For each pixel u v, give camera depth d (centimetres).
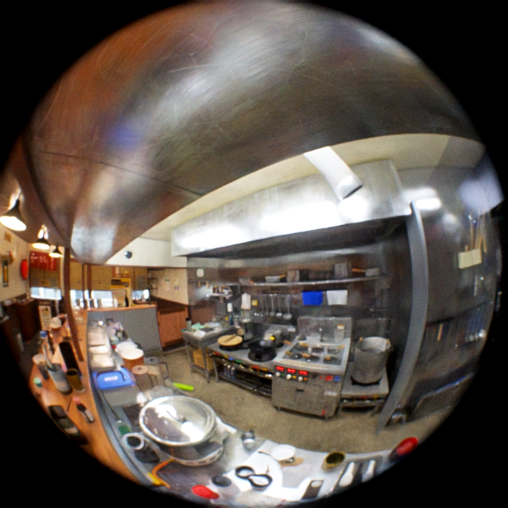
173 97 9.2
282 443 66.1
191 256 243.0
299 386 106.5
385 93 6.0
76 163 11.7
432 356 46.3
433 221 64.2
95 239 52.4
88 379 33.8
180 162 19.9
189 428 28.4
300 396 103.5
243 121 13.9
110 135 10.7
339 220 97.4
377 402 64.7
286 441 68.1
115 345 110.4
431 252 65.7
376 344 114.8
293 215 118.0
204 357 183.4
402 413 38.9
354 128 12.9
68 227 32.1
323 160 56.9
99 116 7.2
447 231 54.8
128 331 209.9
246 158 20.8
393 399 49.7
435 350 46.3
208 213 176.9
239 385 174.8
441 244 59.3
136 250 250.5
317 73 6.8
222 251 267.3
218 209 167.5
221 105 11.4
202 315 299.8
